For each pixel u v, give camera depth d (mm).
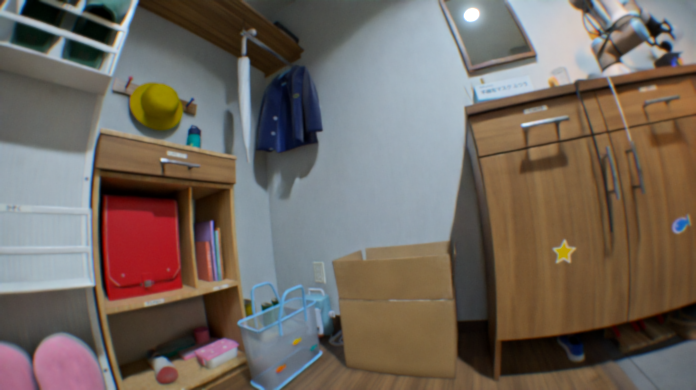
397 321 675
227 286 761
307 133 1235
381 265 713
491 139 568
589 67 631
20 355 104
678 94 254
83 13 210
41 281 179
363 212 1137
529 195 507
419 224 995
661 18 377
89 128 288
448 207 938
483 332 791
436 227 956
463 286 870
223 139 1232
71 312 213
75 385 142
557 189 468
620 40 386
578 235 427
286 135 1362
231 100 1314
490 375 523
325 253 1226
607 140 395
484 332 788
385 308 699
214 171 788
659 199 301
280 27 1298
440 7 995
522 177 520
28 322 148
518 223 516
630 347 305
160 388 475
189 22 995
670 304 239
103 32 270
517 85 577
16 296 143
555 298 438
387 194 1083
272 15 1688
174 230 691
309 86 1149
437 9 1003
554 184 473
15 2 112
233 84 1340
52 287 166
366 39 1209
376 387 599
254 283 1242
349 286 763
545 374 430
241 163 1326
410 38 1075
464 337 796
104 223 491
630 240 343
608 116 392
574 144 447
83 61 246
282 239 1388
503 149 550
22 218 176
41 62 173
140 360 603
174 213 703
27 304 155
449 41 970
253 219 1336
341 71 1276
